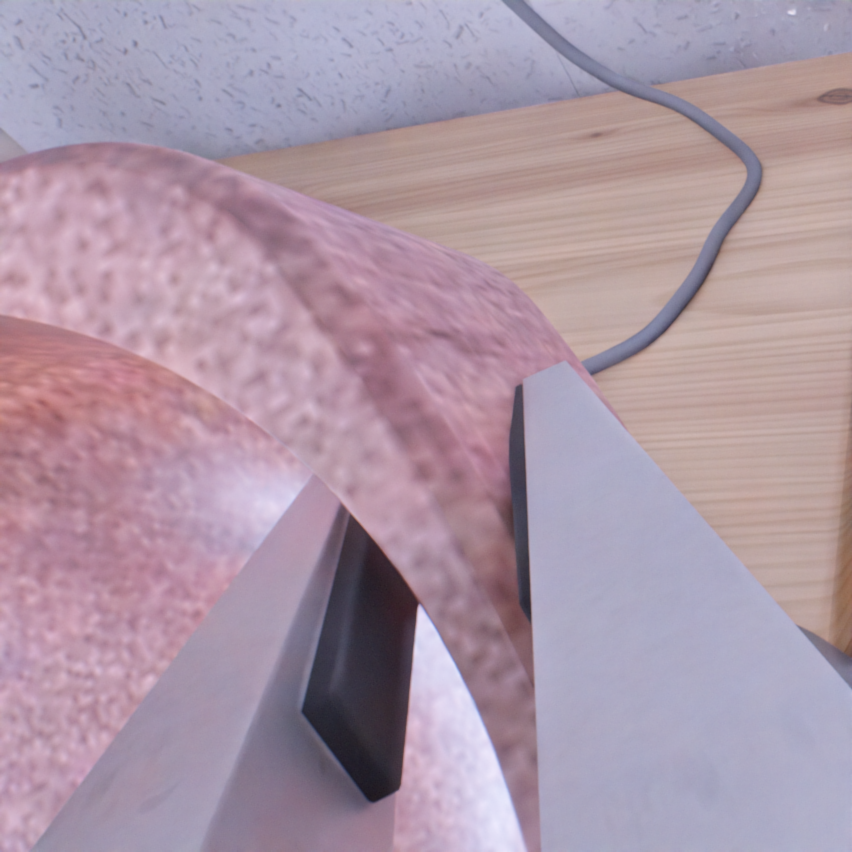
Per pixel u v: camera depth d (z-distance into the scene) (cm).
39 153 6.9
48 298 6.5
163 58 49.5
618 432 6.3
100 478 9.7
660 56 45.5
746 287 32.0
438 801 9.4
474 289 9.1
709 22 43.7
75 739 9.9
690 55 45.2
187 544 9.9
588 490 5.6
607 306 33.3
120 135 54.3
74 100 52.6
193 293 6.4
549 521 5.4
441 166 43.5
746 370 29.3
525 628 6.0
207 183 6.6
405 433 6.2
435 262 8.7
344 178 45.3
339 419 6.2
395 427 6.2
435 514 6.0
